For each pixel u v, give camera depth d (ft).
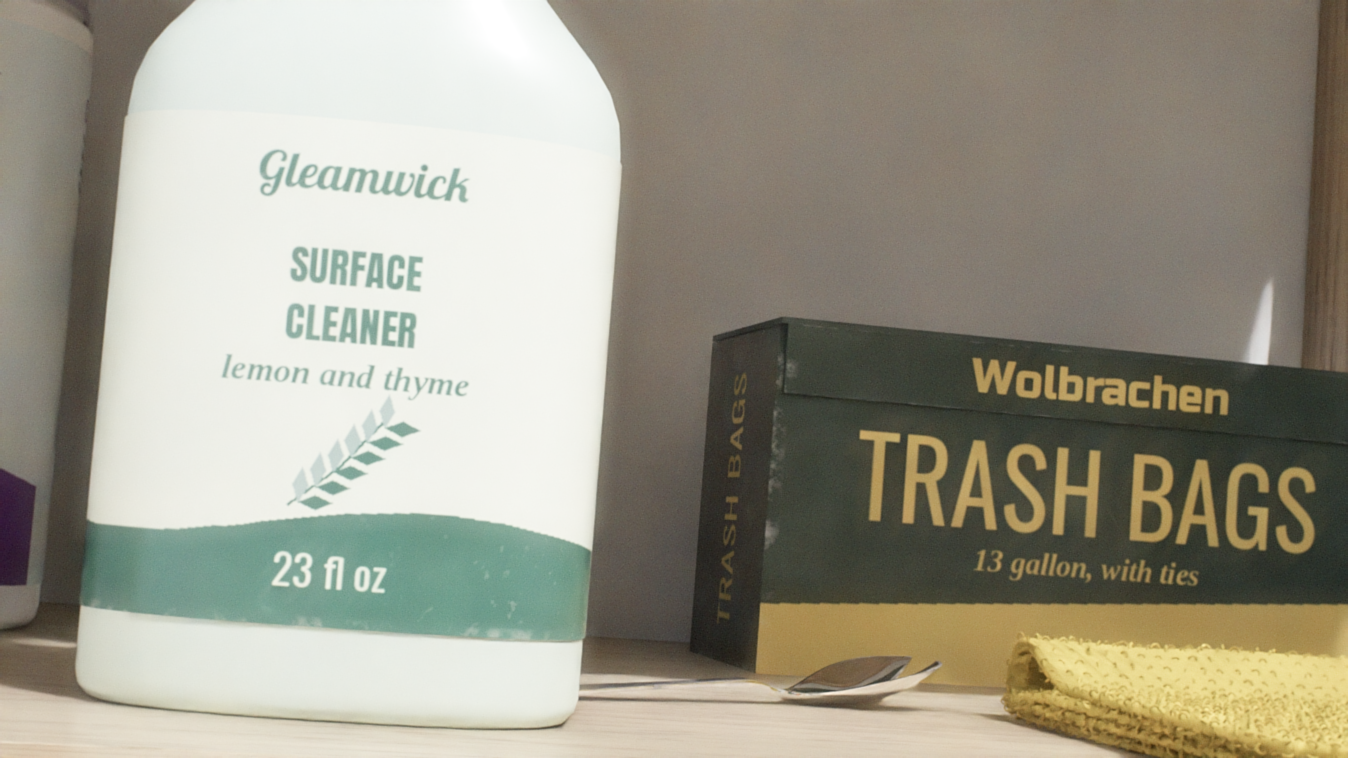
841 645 2.017
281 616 1.287
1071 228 2.569
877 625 2.027
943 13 2.550
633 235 2.454
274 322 1.300
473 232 1.319
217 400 1.297
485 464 1.314
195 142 1.315
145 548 1.298
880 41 2.531
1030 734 1.567
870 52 2.528
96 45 2.338
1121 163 2.588
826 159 2.508
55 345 1.888
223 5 1.339
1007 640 2.059
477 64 1.331
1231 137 2.621
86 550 1.334
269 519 1.291
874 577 2.029
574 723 1.398
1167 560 2.106
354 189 1.309
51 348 1.877
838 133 2.513
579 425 1.353
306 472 1.294
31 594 1.876
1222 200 2.613
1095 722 1.536
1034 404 2.071
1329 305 2.553
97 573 1.316
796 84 2.506
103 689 1.306
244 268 1.303
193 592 1.289
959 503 2.055
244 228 1.305
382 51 1.322
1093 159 2.580
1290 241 2.629
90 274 2.322
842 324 2.028
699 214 2.472
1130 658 1.669
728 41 2.491
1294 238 2.631
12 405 1.820
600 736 1.328
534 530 1.327
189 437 1.298
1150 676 1.647
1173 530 2.109
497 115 1.329
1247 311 2.611
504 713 1.316
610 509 2.429
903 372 2.040
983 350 2.061
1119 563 2.093
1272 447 2.141
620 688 1.584
